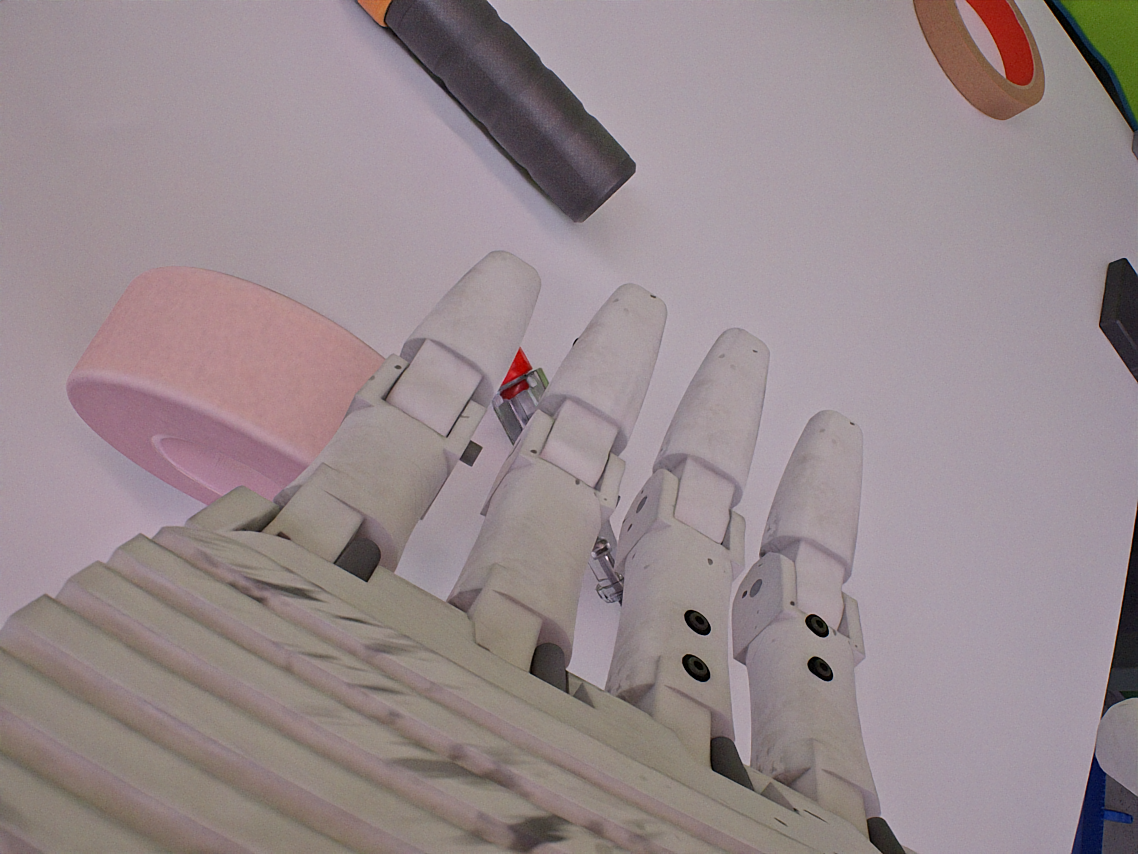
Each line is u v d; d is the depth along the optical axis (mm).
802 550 119
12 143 177
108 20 194
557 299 249
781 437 287
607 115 278
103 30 193
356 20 233
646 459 253
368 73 232
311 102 220
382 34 237
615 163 231
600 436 114
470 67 222
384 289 220
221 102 206
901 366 333
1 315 169
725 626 98
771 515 127
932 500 325
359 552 72
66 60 187
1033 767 326
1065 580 369
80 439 173
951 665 310
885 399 323
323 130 220
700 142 299
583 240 260
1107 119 539
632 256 269
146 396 127
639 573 103
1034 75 440
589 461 110
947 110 408
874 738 279
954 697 307
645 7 301
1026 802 319
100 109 189
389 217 225
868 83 372
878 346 328
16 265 172
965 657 316
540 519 93
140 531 176
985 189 409
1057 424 395
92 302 180
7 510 162
